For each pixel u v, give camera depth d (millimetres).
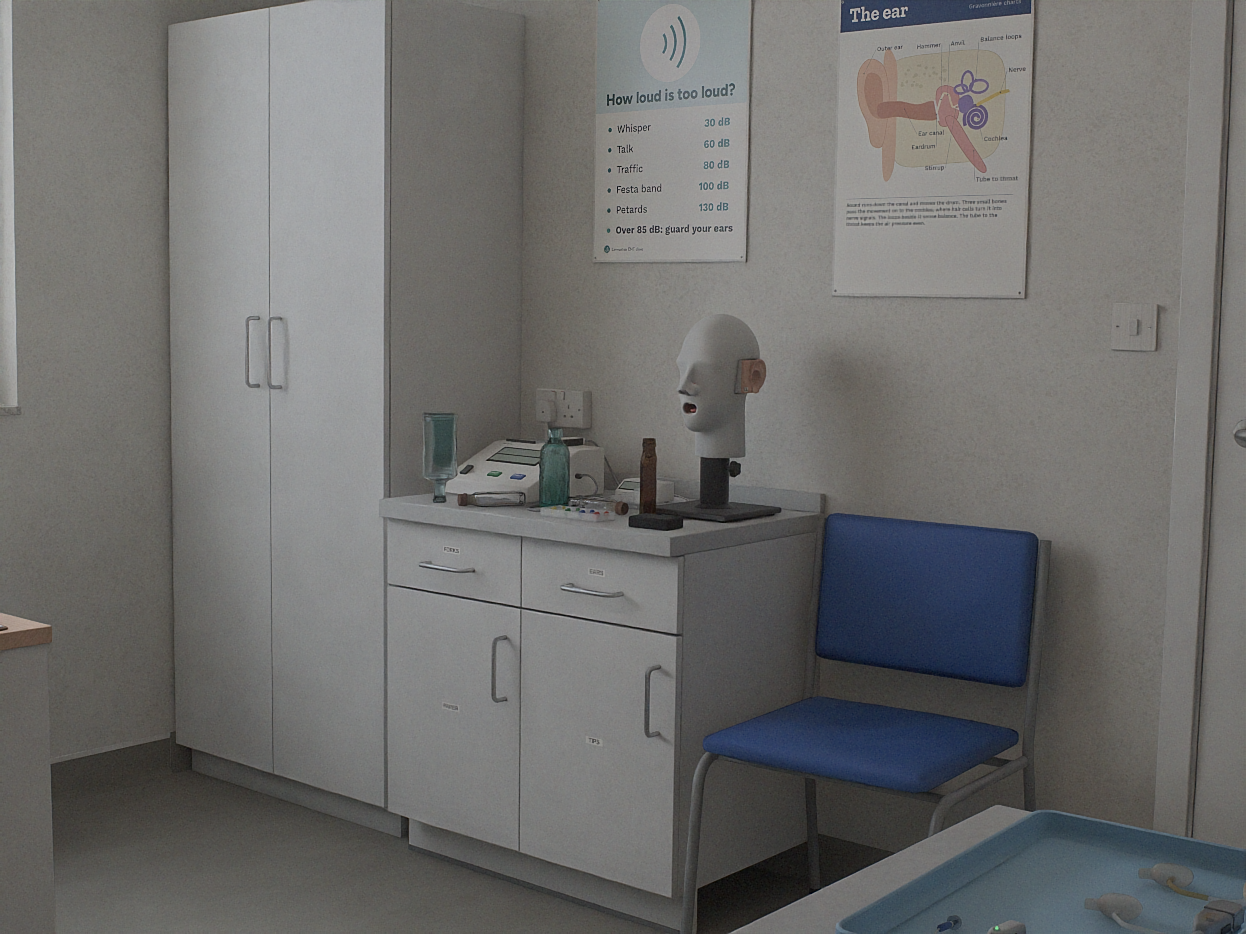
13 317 3822
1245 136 2833
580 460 3619
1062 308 3076
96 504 4021
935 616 3172
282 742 3954
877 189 3304
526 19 3884
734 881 3528
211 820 3878
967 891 923
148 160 4057
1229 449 2890
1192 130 2879
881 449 3348
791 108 3429
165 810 3946
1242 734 2909
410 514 3491
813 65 3387
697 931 3242
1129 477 3015
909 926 869
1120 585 3040
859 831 3444
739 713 3260
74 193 3907
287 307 3829
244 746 4052
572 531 3200
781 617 3349
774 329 3495
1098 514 3058
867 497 3377
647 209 3683
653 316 3701
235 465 3996
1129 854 988
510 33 3851
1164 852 980
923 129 3228
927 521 3291
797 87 3415
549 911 3337
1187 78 2893
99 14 3919
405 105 3618
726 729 3036
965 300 3203
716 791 3221
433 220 3710
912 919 879
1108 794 3082
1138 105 2954
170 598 4209
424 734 3548
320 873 3534
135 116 4018
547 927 3251
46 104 3831
